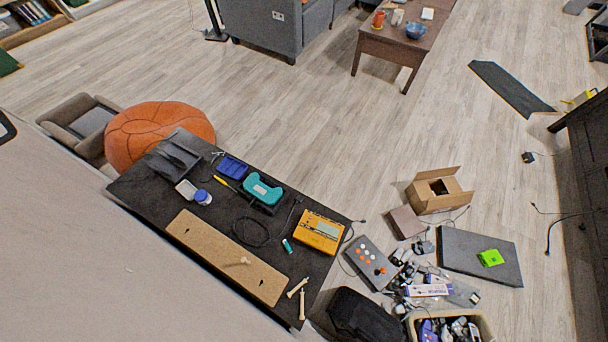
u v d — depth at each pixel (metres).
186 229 0.747
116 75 2.130
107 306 0.220
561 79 2.154
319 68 2.215
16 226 0.253
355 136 1.769
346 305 0.935
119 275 0.299
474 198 1.500
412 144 1.732
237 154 1.670
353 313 0.902
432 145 1.729
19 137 0.867
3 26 2.235
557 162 1.656
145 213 0.790
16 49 2.329
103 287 0.247
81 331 0.171
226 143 1.722
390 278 1.197
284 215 0.790
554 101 1.994
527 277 1.253
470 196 1.308
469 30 2.604
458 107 1.947
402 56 1.779
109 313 0.212
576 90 2.073
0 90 2.006
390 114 1.897
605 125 1.399
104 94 1.993
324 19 2.277
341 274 1.252
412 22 1.838
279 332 0.563
